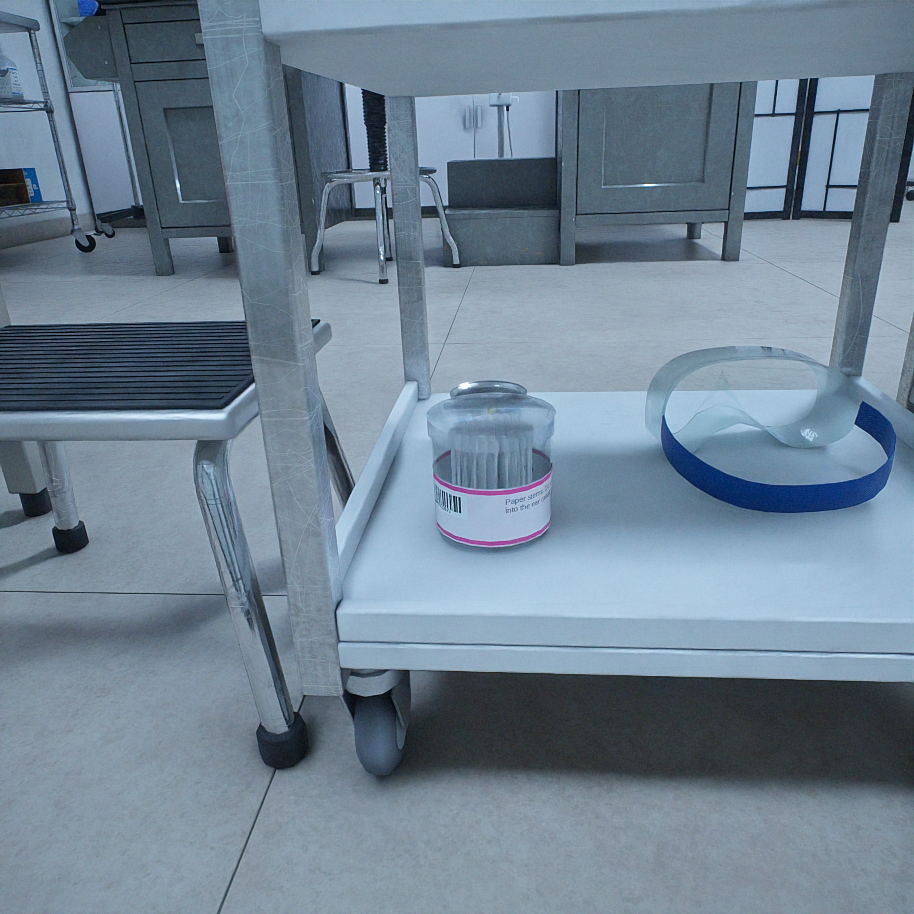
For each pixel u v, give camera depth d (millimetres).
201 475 449
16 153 3518
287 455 345
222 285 2251
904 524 478
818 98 3081
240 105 288
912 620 354
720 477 501
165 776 483
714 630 364
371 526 504
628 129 2191
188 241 3412
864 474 549
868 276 668
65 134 3893
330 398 1197
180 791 471
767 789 455
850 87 2998
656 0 265
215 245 3224
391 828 439
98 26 2194
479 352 1422
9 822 454
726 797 450
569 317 1669
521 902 394
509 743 498
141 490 896
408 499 540
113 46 2209
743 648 367
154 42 2198
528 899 395
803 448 598
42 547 774
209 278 2386
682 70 495
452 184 2540
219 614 650
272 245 308
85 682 572
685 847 420
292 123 2250
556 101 2660
